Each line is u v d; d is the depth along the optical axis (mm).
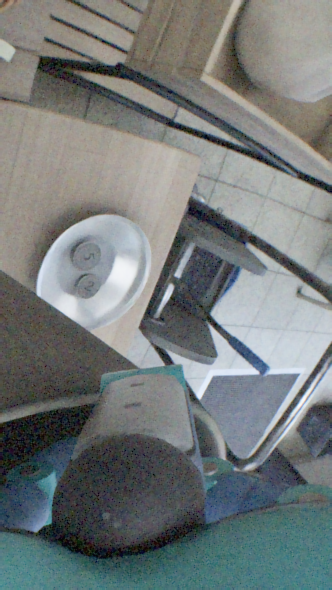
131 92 1140
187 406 66
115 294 486
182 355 937
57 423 292
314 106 767
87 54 1041
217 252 823
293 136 599
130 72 651
